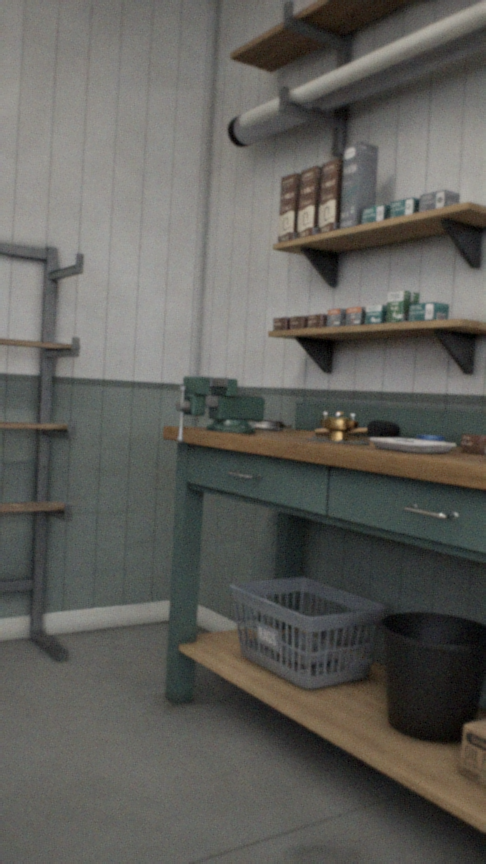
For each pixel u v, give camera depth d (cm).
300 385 289.6
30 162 302.6
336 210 247.7
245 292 320.8
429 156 238.6
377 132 257.8
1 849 168.3
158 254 335.8
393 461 170.4
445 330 215.3
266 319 308.2
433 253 236.8
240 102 326.6
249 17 322.2
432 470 161.1
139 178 328.4
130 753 218.4
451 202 211.8
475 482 151.9
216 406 237.0
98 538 329.6
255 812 190.4
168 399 343.4
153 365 338.3
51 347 290.8
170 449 345.7
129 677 277.4
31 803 188.4
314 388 282.8
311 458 193.8
